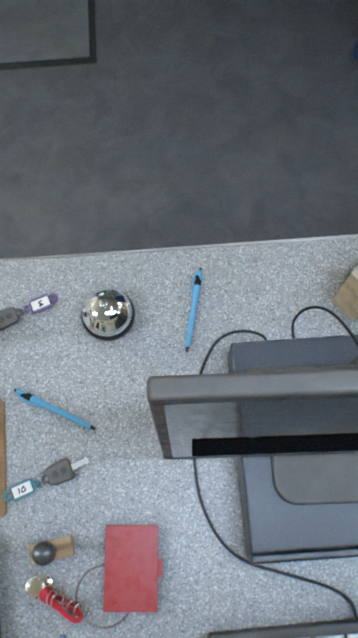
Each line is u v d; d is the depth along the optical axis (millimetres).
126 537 851
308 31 2259
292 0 2300
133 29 2270
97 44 2253
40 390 926
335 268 977
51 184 2089
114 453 898
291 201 2060
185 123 2152
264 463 804
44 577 848
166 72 2214
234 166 2101
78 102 2182
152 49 2244
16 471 892
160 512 873
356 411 503
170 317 957
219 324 953
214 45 2246
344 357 844
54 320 957
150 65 2224
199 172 2096
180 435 576
